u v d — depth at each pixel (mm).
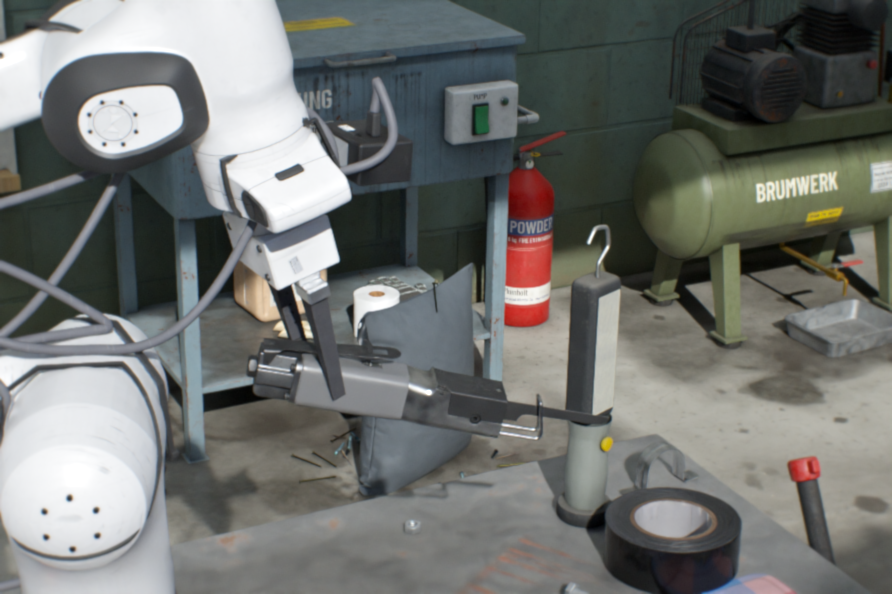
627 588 1631
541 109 4350
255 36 1129
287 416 3819
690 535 1699
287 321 1304
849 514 3447
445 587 1627
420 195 4273
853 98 4254
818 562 1682
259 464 3602
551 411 1338
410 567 1660
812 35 4221
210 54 1124
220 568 1652
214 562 1662
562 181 4462
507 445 3704
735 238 4145
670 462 1876
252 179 1159
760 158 4125
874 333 4200
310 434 3737
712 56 4161
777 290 4592
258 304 3858
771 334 4308
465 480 1829
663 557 1599
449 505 1777
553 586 1632
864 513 3452
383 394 1294
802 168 4166
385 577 1642
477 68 3565
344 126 1259
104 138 1124
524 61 4274
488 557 1680
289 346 1287
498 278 3811
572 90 4374
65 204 3840
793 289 4601
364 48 3444
